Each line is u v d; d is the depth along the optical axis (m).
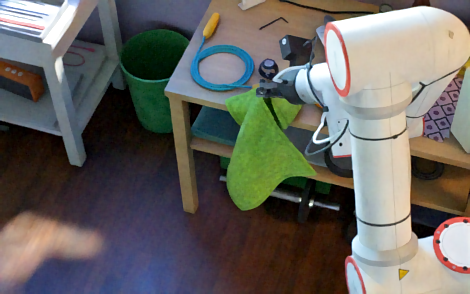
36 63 2.251
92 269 2.342
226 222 2.431
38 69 2.586
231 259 2.354
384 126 1.324
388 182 1.366
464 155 1.903
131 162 2.573
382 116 1.309
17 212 2.467
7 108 2.490
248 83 2.054
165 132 2.635
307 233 2.401
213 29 2.153
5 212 2.467
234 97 2.007
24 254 2.376
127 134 2.642
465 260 1.451
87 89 2.571
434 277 1.451
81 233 2.417
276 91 1.813
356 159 1.376
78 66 2.622
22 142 2.632
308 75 1.706
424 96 1.483
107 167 2.563
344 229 2.406
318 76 1.685
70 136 2.456
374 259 1.421
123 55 2.515
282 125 1.972
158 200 2.484
